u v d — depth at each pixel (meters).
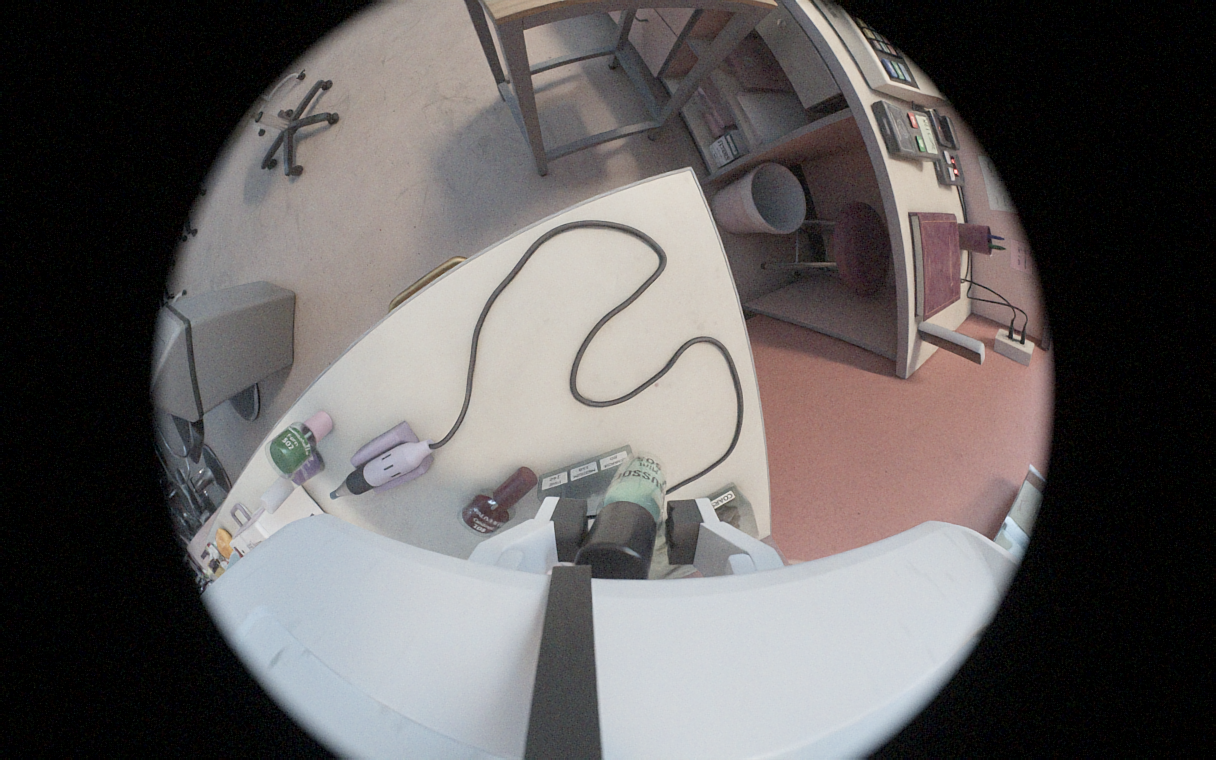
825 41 0.124
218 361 0.407
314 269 0.771
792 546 0.296
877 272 0.580
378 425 0.193
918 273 0.285
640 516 0.087
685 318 0.190
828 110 0.271
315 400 0.176
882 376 0.435
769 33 0.191
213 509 1.128
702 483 0.252
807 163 0.714
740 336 0.200
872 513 0.259
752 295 1.054
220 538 0.202
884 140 0.197
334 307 0.856
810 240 0.965
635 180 0.847
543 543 0.080
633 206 0.158
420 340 0.174
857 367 0.499
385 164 0.678
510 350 0.185
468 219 0.834
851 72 0.145
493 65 0.442
